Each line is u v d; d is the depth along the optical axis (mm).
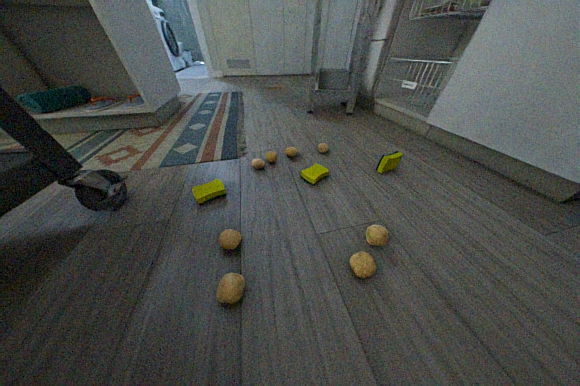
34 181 302
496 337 266
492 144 588
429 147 778
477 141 627
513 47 511
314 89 1059
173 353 249
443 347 257
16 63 782
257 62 2537
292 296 308
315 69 988
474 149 680
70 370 236
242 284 300
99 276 332
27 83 810
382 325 276
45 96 762
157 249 377
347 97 1067
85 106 810
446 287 321
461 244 392
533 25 471
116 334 265
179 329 271
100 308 292
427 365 242
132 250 375
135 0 851
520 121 519
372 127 970
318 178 562
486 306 298
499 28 532
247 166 643
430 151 748
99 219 441
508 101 537
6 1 684
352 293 312
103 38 837
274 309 292
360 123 1020
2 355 247
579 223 442
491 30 550
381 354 250
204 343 258
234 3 2089
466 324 278
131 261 356
